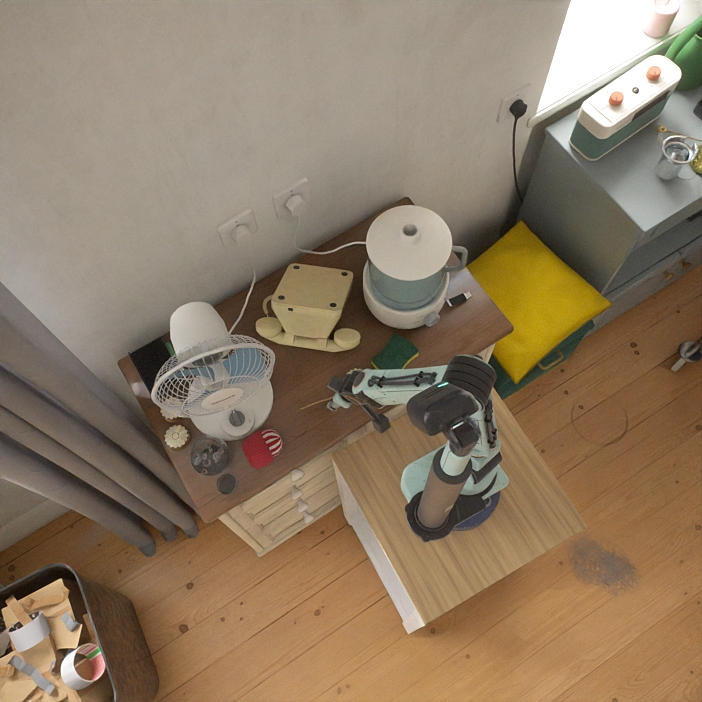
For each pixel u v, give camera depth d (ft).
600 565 7.238
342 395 4.213
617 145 6.049
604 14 6.428
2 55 3.046
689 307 8.267
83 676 5.642
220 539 7.494
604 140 5.789
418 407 2.834
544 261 6.732
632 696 6.792
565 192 6.508
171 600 7.287
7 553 7.542
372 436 5.177
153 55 3.452
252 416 5.017
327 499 6.957
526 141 6.384
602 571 7.216
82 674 5.644
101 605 6.157
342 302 5.016
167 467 6.174
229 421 5.010
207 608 7.242
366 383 3.800
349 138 4.857
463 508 4.336
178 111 3.816
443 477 3.158
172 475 6.356
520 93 5.595
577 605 7.105
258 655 7.056
